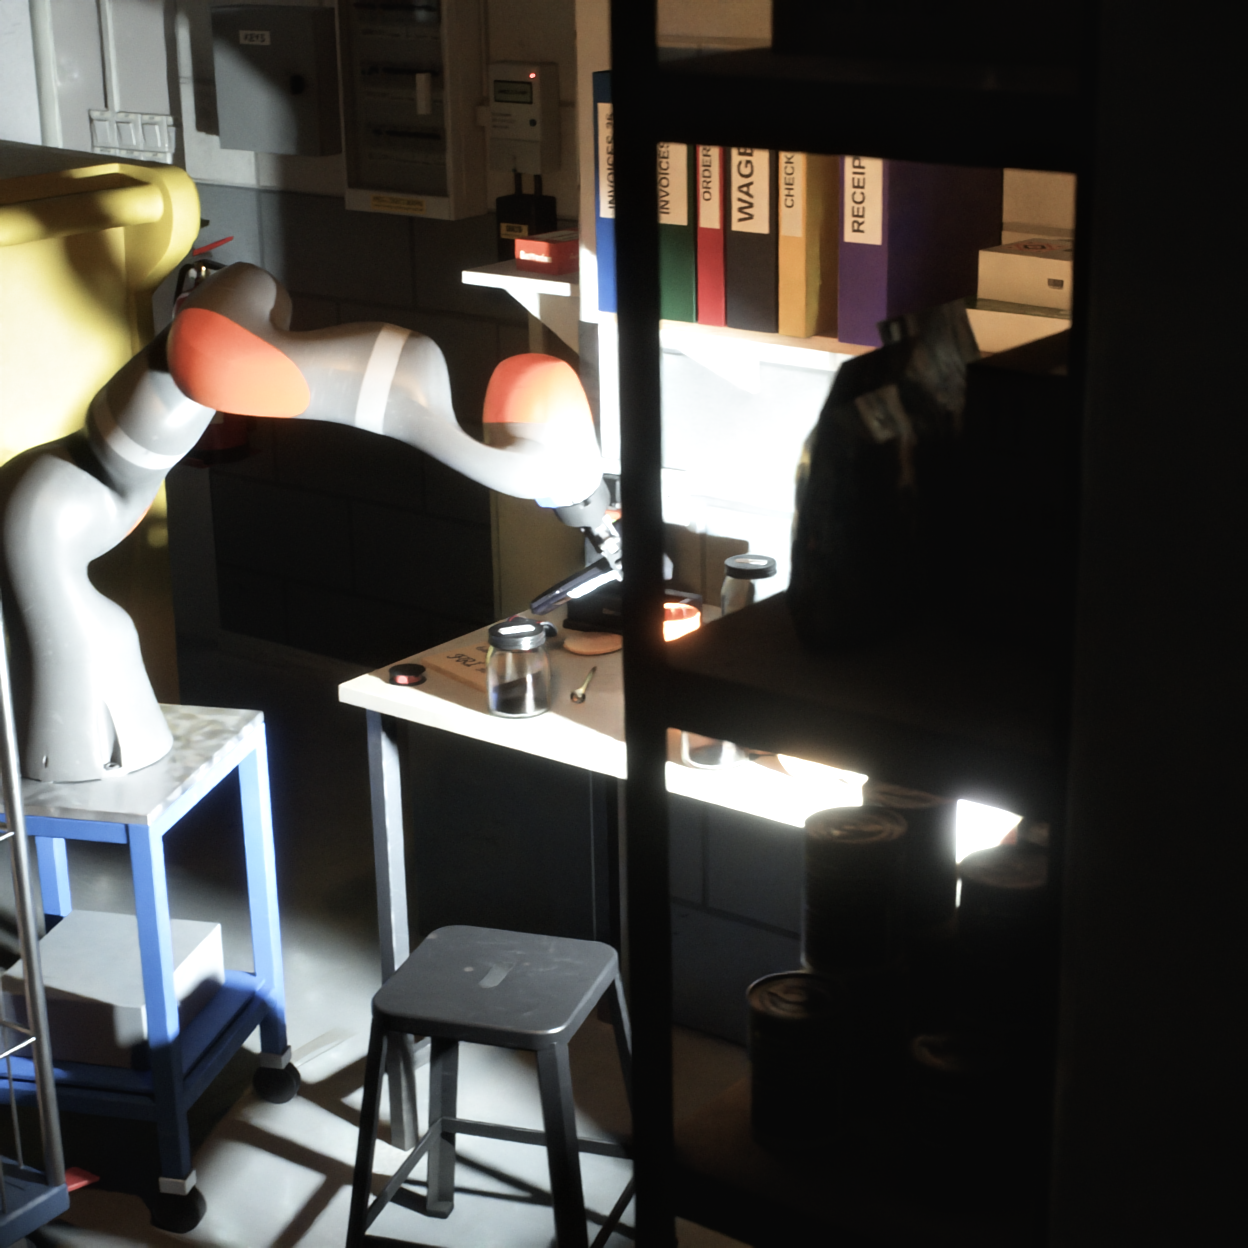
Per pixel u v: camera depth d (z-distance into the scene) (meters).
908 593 1.650
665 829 1.626
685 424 3.552
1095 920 1.385
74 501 3.152
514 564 4.447
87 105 5.569
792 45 1.546
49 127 5.657
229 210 5.300
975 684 1.543
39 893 4.424
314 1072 3.766
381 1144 3.555
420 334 2.959
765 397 3.450
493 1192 3.424
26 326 4.278
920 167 2.946
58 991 3.349
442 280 4.965
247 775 3.493
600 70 3.473
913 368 1.679
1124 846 1.359
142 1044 3.319
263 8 4.959
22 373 4.294
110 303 4.402
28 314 4.275
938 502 1.689
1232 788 1.307
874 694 1.529
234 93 5.068
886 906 1.721
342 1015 3.946
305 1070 3.772
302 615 5.507
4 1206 3.084
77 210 4.158
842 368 1.549
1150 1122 1.399
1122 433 1.290
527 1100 3.671
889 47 1.506
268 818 3.532
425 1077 3.745
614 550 3.097
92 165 4.316
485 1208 3.384
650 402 1.535
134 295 4.415
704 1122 1.763
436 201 4.776
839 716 1.513
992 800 1.459
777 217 3.010
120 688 3.259
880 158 1.386
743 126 1.439
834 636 1.608
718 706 1.572
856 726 1.507
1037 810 1.441
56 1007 3.334
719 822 3.721
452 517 5.132
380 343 2.925
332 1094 3.699
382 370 2.915
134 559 4.567
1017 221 3.126
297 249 5.201
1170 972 1.363
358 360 2.915
